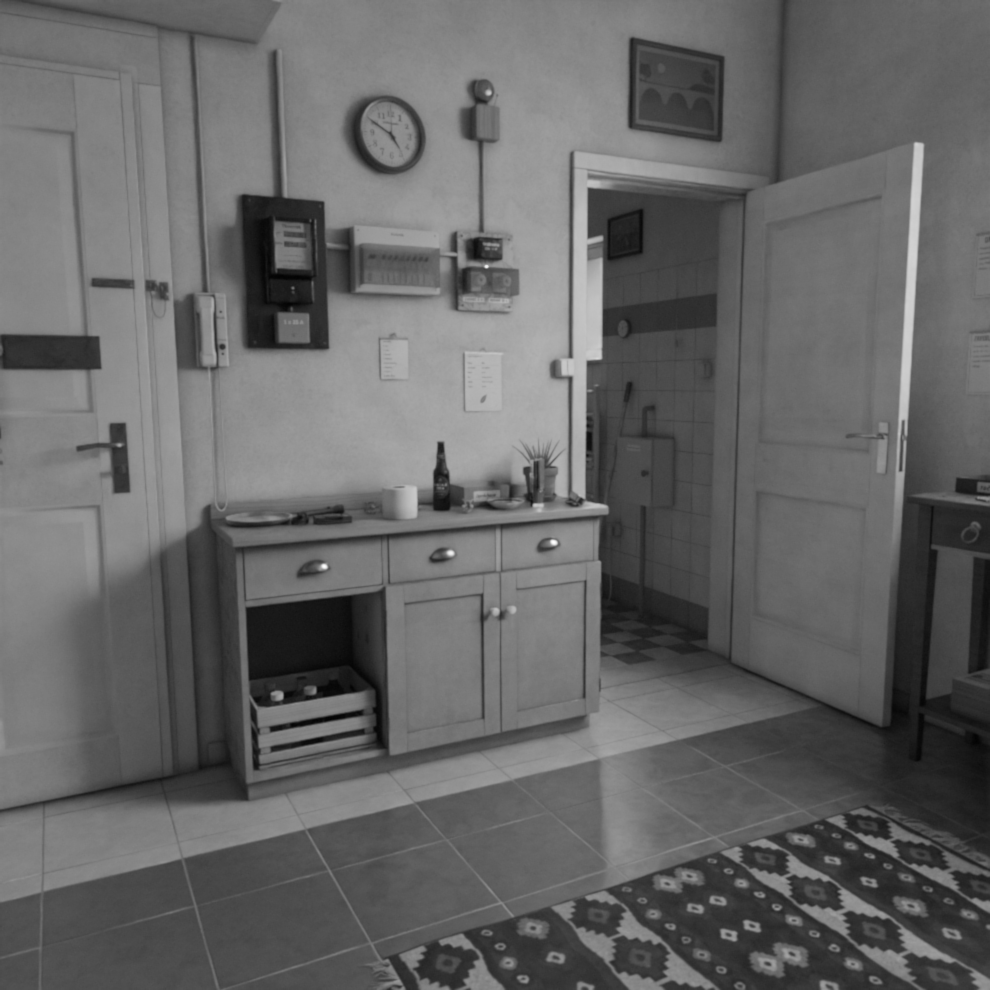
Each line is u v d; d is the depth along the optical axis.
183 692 2.781
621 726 3.171
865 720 3.213
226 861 2.292
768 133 3.613
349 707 2.729
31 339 2.457
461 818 2.509
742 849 2.323
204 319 2.642
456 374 3.103
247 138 2.693
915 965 1.858
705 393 4.151
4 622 2.519
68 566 2.576
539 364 3.251
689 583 4.354
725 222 3.774
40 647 2.567
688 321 4.225
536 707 3.001
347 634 3.023
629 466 4.498
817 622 3.381
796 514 3.447
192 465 2.732
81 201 2.478
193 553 2.764
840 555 3.255
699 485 4.234
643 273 4.517
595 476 4.921
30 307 2.454
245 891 2.156
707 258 4.081
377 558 2.684
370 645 2.856
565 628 3.018
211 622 2.815
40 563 2.541
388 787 2.705
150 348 2.619
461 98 2.991
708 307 4.092
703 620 4.275
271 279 2.703
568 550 2.999
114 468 2.593
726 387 3.837
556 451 3.329
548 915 2.043
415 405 3.046
